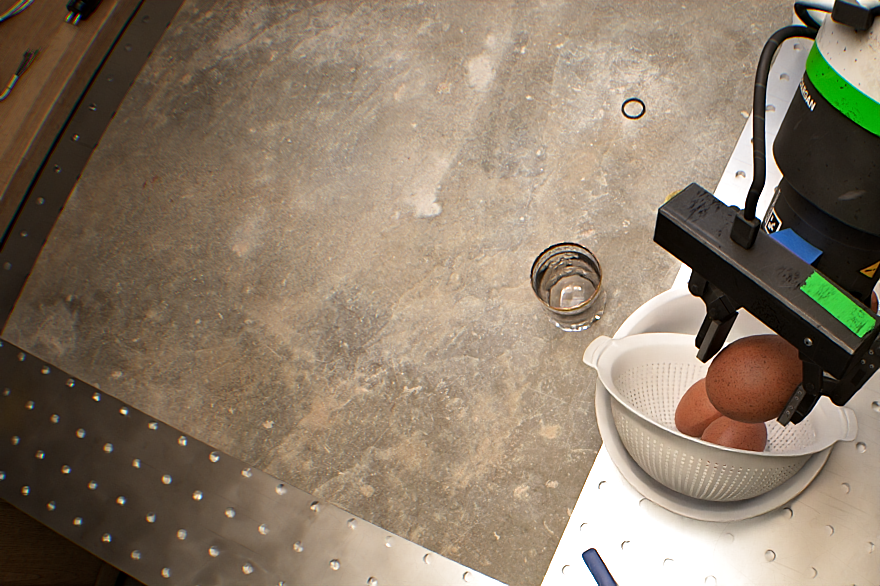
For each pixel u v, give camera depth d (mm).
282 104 1016
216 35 1032
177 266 986
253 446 955
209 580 936
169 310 978
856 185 394
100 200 999
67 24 1061
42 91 1045
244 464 955
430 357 970
